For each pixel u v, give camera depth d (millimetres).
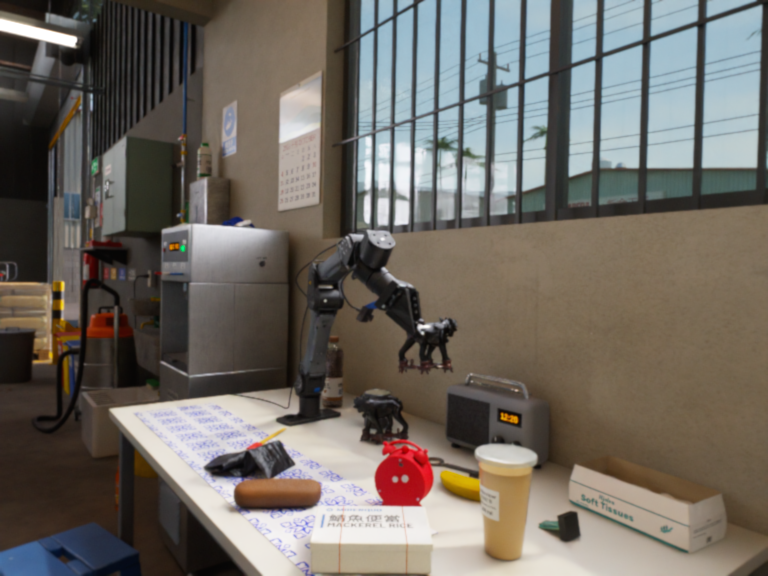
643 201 1157
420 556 781
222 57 3030
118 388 3904
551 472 1210
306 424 1551
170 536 2154
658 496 905
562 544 883
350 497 1046
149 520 2561
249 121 2723
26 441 3682
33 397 4932
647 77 1153
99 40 6337
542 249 1308
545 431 1218
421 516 866
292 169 2332
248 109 2734
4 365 5461
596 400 1191
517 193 1425
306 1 2258
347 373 1989
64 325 5849
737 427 971
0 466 3212
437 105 1684
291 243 2350
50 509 2655
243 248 2138
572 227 1242
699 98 1067
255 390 2184
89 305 6524
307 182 2225
